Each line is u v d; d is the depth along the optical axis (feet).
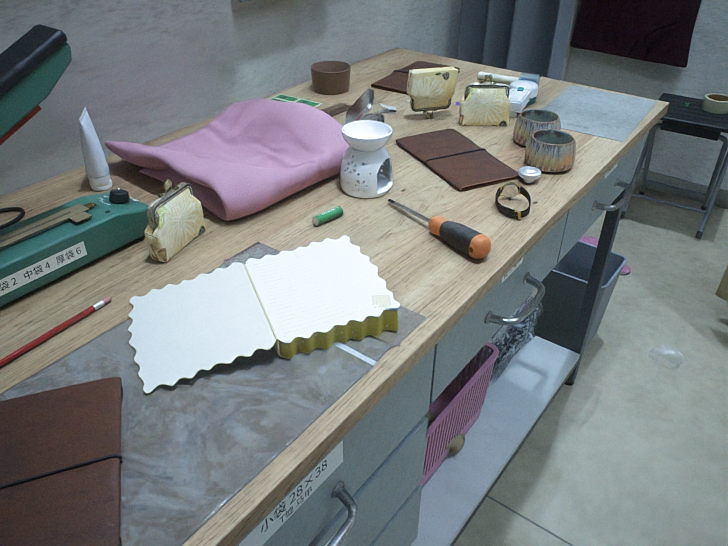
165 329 2.281
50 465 1.778
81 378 2.108
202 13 3.788
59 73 2.318
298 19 4.457
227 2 3.908
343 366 2.160
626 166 4.287
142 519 1.670
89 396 1.999
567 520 4.746
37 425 1.903
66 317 2.380
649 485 5.007
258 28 4.187
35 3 3.005
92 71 3.356
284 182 3.042
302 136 3.367
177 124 3.930
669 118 7.541
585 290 5.803
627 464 5.175
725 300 6.380
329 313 2.267
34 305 2.441
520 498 4.903
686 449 5.305
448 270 2.650
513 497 4.911
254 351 2.129
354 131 3.196
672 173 9.046
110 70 3.438
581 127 3.981
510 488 4.979
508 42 5.968
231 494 1.736
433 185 3.306
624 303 6.986
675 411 5.660
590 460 5.208
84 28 3.239
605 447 5.320
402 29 5.530
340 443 2.152
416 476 2.965
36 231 2.509
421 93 3.940
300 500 2.058
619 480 5.045
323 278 2.441
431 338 2.316
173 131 3.924
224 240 2.843
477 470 4.608
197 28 3.797
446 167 3.421
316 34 4.662
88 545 1.577
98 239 2.639
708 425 5.525
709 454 5.263
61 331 2.312
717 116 7.570
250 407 2.002
